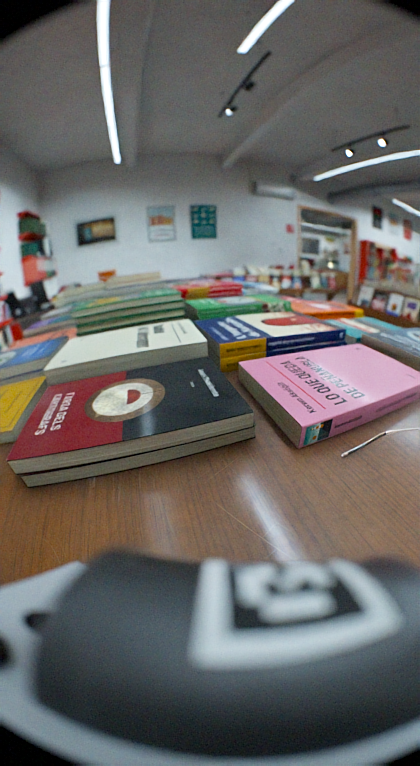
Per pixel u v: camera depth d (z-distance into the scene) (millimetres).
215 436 182
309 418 184
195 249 4385
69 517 125
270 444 194
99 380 242
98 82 914
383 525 116
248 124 2361
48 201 2886
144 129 2231
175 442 172
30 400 233
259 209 4373
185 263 4451
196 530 127
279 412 209
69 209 3144
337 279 8666
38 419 175
